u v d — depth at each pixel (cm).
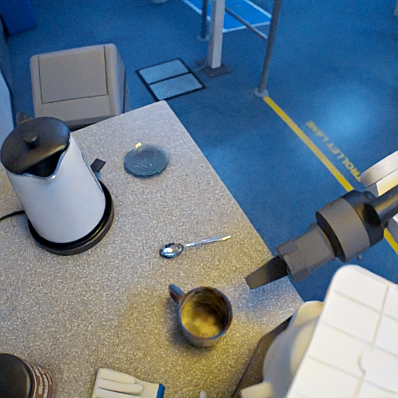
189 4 314.9
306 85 237.0
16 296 54.4
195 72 241.3
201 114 214.1
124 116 80.8
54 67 111.2
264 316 54.0
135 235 62.3
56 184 46.7
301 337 33.3
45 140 45.8
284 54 261.3
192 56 254.3
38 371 42.1
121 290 56.2
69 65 111.7
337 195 179.7
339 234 41.3
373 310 24.5
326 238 42.7
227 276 58.1
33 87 112.3
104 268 58.4
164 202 66.6
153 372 48.5
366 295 25.3
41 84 112.2
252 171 187.9
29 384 37.1
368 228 40.7
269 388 30.3
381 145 204.0
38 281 56.3
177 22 289.6
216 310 53.6
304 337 33.3
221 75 239.8
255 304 55.2
